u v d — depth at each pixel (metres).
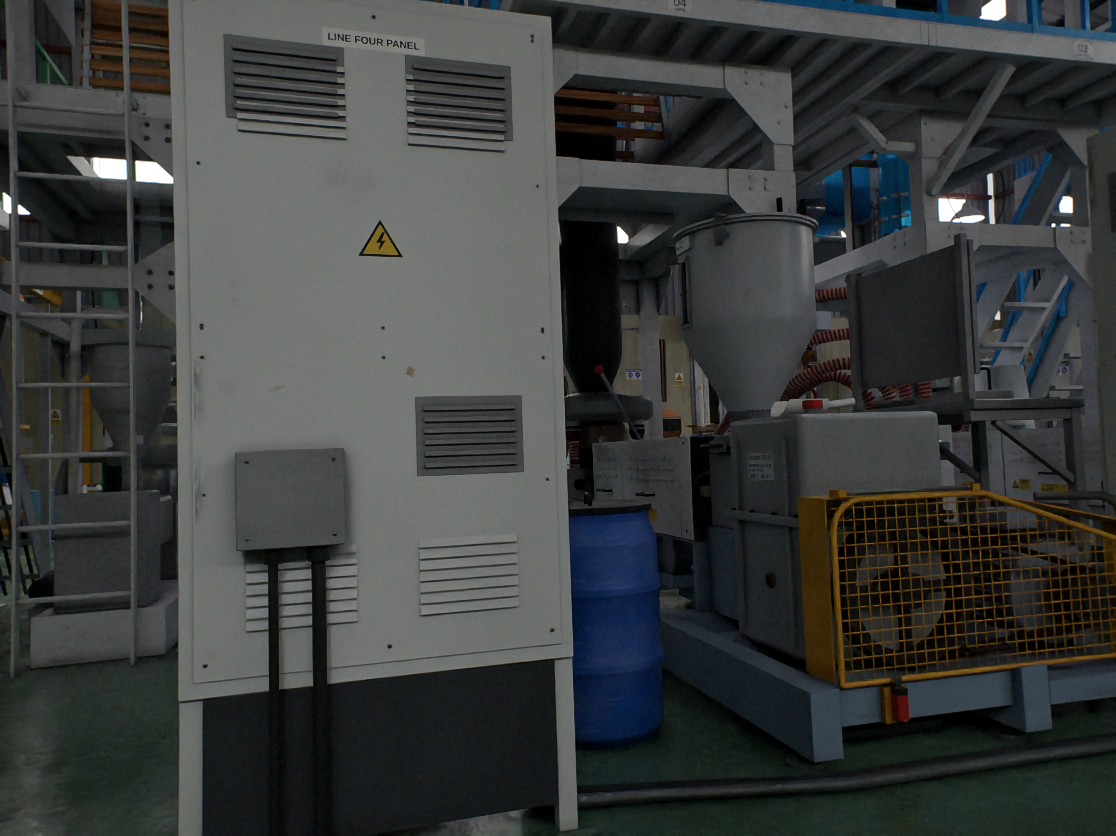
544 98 1.717
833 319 15.763
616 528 2.123
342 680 1.538
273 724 1.456
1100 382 2.533
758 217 2.558
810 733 1.868
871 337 2.940
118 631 3.306
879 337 2.898
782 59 3.748
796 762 1.936
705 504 3.086
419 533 1.589
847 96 4.090
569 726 1.664
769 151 3.739
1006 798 1.752
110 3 4.325
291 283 1.549
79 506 3.311
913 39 3.580
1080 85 4.325
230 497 1.498
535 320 1.679
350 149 1.595
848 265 4.871
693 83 3.612
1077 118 4.510
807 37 3.561
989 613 2.339
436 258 1.629
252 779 1.487
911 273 2.735
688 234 2.703
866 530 2.009
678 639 2.576
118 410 3.514
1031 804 1.722
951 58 3.820
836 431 2.121
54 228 4.695
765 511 2.268
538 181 1.698
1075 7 6.755
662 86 3.607
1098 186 2.532
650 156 5.052
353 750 1.537
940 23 3.624
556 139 4.436
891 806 1.722
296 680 1.515
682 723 2.266
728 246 2.590
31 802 1.924
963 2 5.190
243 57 1.541
